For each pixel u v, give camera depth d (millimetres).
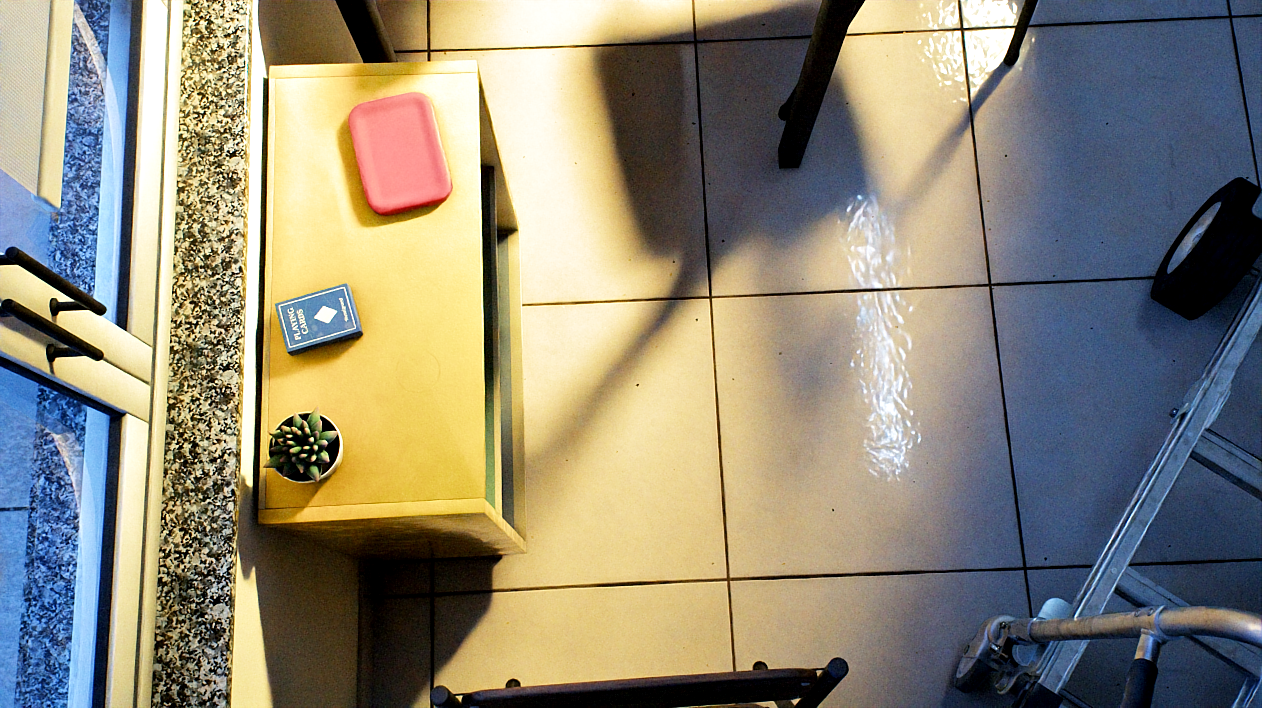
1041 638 1815
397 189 1576
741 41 2410
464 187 1588
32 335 1059
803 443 2222
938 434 2228
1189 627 1338
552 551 2171
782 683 1354
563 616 2145
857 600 2157
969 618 2152
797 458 2215
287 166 1592
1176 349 2270
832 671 1311
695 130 2365
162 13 1403
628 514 2188
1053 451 2223
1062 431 2232
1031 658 1908
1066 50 2411
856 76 2395
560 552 2171
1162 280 2181
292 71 1624
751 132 2365
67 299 1128
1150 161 2357
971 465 2216
